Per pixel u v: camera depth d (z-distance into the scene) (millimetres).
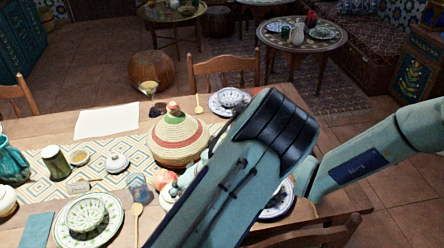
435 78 2222
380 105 2709
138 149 1323
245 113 370
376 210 1890
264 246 825
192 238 329
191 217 337
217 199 334
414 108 466
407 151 485
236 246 355
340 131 2462
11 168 1124
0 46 2863
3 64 2899
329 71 3176
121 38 4025
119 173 1220
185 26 4252
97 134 1411
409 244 1707
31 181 1203
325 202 1084
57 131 1440
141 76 2819
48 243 996
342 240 921
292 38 2408
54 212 1082
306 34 2622
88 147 1344
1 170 1112
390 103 2728
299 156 358
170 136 1148
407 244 1708
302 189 647
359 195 1101
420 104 467
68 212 1019
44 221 1053
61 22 4512
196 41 3541
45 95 3033
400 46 2649
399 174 2100
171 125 1148
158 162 1258
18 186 1185
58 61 3592
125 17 4623
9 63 2966
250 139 360
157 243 339
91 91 3053
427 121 437
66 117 1522
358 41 2829
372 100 2771
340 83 2994
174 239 331
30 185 1188
